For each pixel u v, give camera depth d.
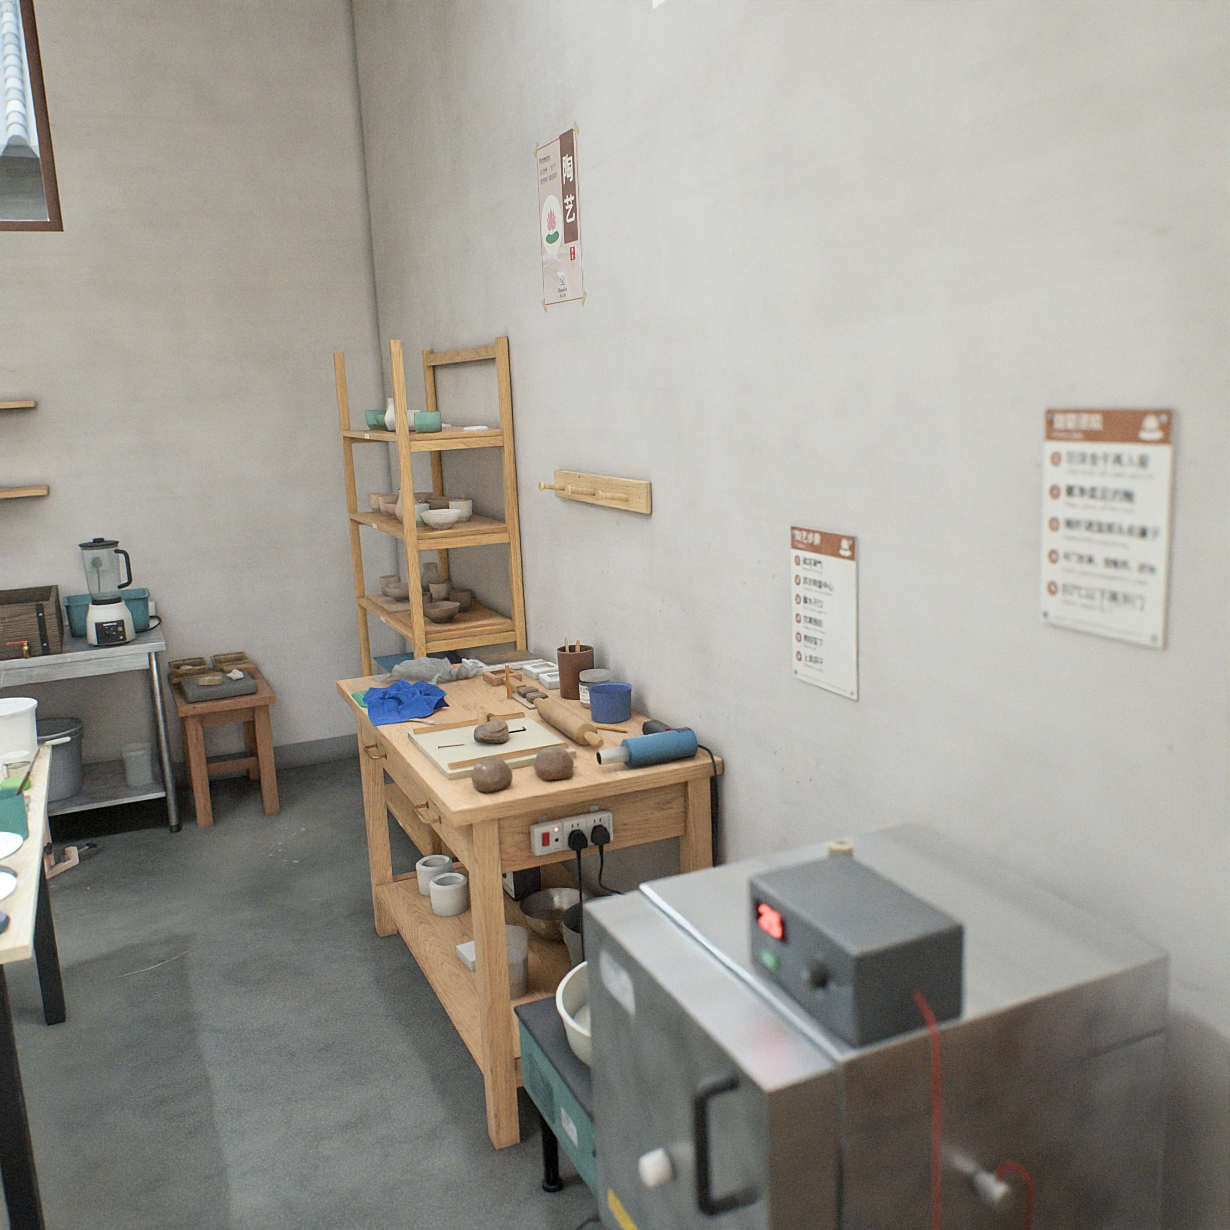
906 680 1.960
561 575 3.400
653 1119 1.444
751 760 2.487
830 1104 1.192
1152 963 1.353
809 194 2.046
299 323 4.966
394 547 5.288
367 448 5.167
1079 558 1.573
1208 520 1.387
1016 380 1.645
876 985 1.189
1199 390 1.377
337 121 4.897
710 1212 1.227
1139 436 1.459
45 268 4.553
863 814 2.125
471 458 4.073
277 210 4.859
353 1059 2.931
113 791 4.523
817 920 1.245
